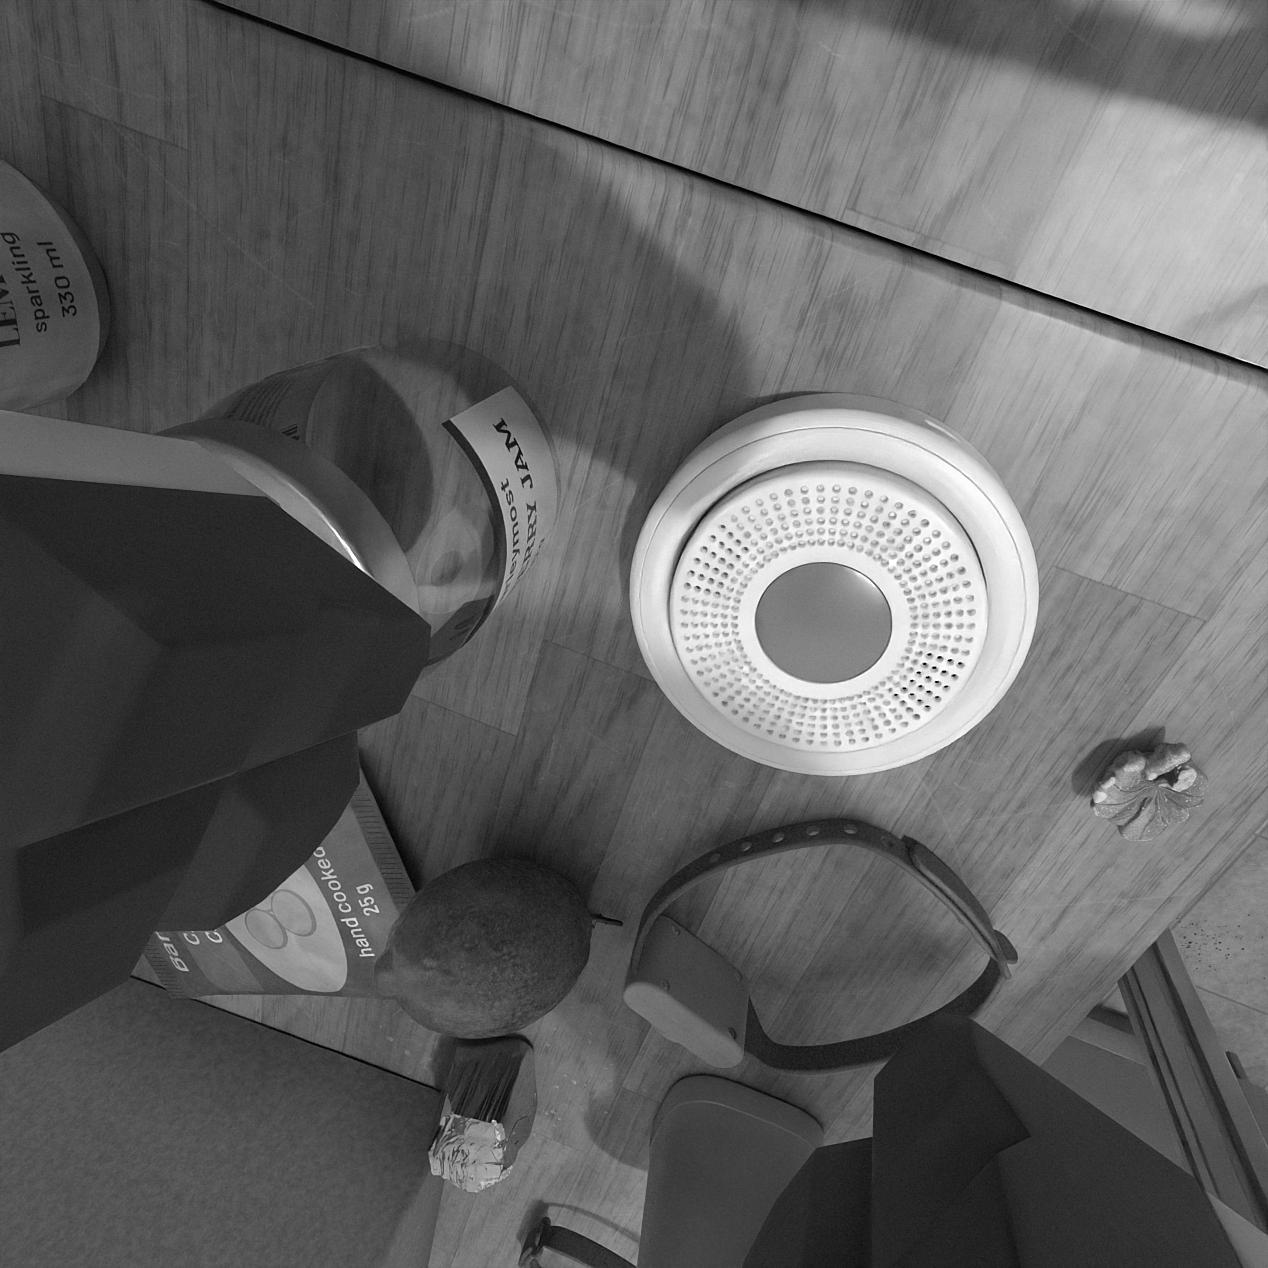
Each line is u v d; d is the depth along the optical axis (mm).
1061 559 206
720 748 254
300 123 200
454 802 289
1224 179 166
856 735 212
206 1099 345
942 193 178
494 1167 327
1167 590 204
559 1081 348
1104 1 159
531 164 193
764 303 195
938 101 171
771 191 185
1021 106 168
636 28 177
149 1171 320
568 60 182
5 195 201
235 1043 367
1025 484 200
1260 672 208
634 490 223
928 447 182
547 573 240
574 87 184
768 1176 297
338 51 195
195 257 221
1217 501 193
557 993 256
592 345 208
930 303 188
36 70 209
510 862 270
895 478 186
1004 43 164
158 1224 307
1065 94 166
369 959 320
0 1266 289
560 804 278
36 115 214
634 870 284
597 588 239
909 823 251
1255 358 179
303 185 207
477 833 293
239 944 330
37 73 209
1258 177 165
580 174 192
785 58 173
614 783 269
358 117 197
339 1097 357
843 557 192
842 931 276
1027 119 169
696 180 188
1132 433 190
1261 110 161
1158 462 192
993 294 184
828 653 202
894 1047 267
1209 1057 572
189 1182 320
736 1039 271
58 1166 316
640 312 202
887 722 210
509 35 183
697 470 196
